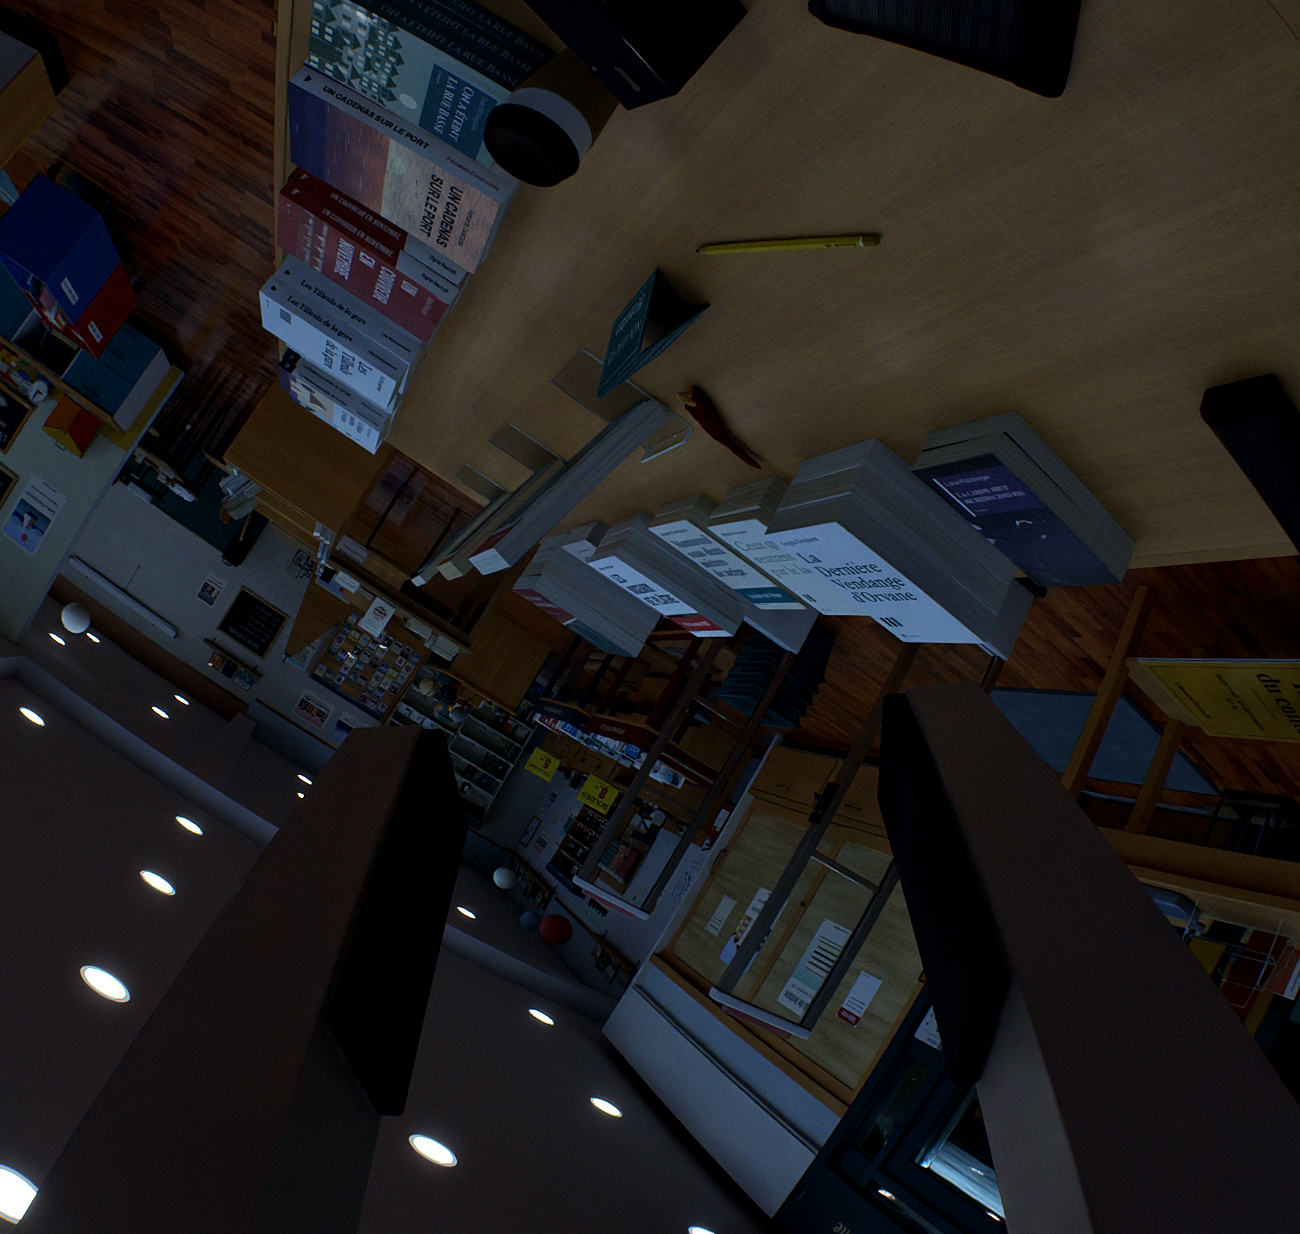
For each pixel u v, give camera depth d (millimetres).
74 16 2322
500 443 1487
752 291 736
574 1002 7605
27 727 5379
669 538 1323
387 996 57
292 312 1062
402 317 1016
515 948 9006
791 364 808
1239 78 305
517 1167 3649
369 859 64
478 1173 3375
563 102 508
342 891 61
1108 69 355
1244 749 2746
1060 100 393
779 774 7077
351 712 12688
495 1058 5142
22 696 5959
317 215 874
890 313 660
